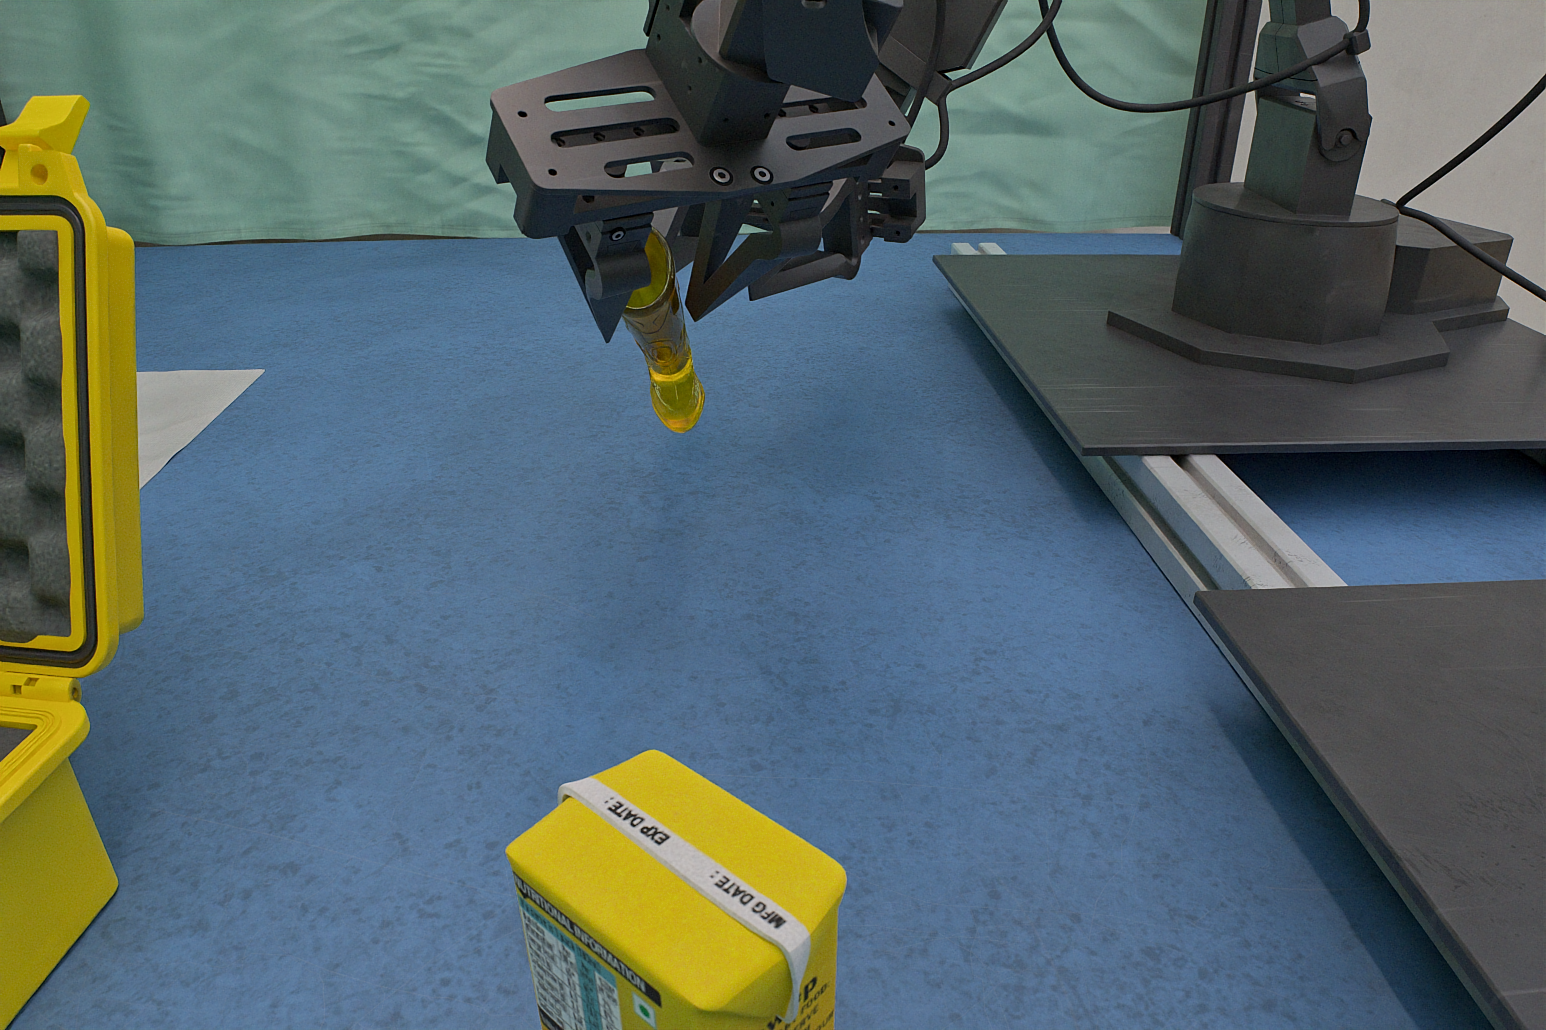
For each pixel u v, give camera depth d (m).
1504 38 1.197
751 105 0.335
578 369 0.734
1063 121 1.073
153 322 0.838
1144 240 1.095
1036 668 0.423
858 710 0.399
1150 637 0.442
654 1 0.339
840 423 0.649
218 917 0.308
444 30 1.004
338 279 0.950
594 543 0.514
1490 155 1.261
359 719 0.392
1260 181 0.657
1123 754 0.376
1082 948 0.301
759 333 0.806
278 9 0.988
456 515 0.539
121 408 0.309
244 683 0.411
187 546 0.509
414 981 0.290
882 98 0.386
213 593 0.471
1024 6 1.035
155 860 0.328
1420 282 0.667
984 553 0.506
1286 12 0.590
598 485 0.571
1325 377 0.590
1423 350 0.613
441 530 0.525
